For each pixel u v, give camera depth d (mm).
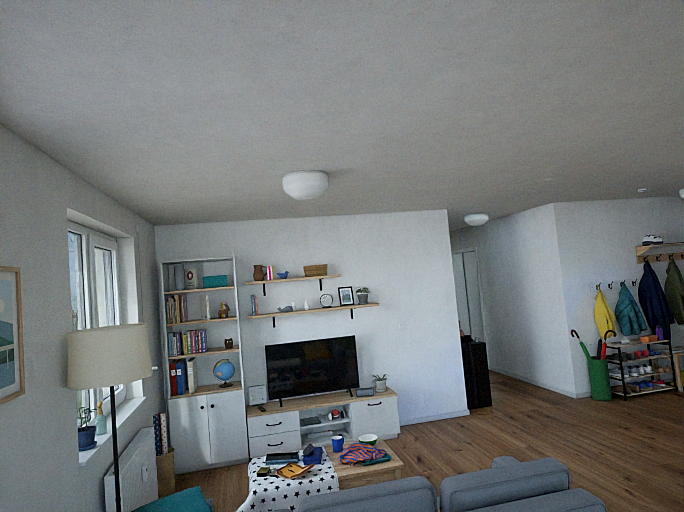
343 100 1812
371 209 4788
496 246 6844
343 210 4688
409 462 3968
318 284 4894
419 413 5011
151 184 2897
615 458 3693
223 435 4218
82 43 1253
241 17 1198
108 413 3173
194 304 4583
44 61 1329
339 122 2061
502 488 1774
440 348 5122
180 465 4121
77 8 1103
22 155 1909
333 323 4894
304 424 4439
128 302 3665
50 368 2023
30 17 1121
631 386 5248
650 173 4093
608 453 3798
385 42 1391
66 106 1644
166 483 3571
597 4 1284
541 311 5901
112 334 2077
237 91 1644
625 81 1872
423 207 4976
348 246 4997
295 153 2489
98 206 2868
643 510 2910
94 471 2461
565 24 1378
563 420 4675
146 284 4060
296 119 1976
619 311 5512
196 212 4051
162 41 1278
